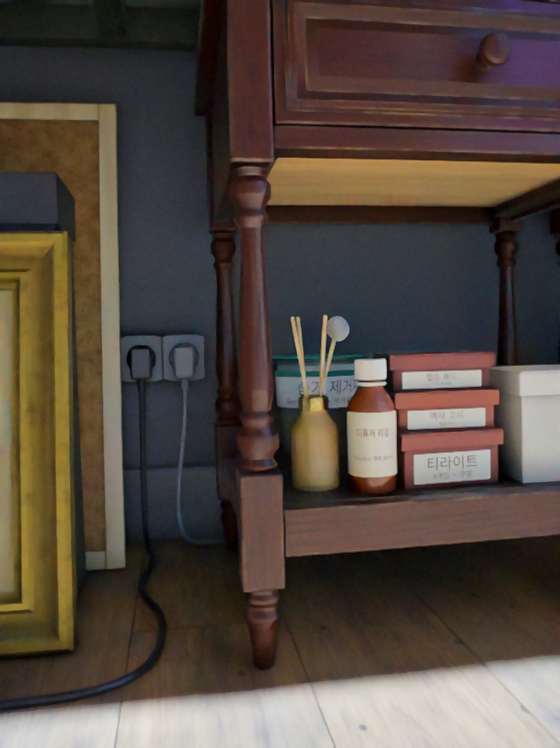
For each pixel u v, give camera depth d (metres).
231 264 0.847
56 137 0.872
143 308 0.920
